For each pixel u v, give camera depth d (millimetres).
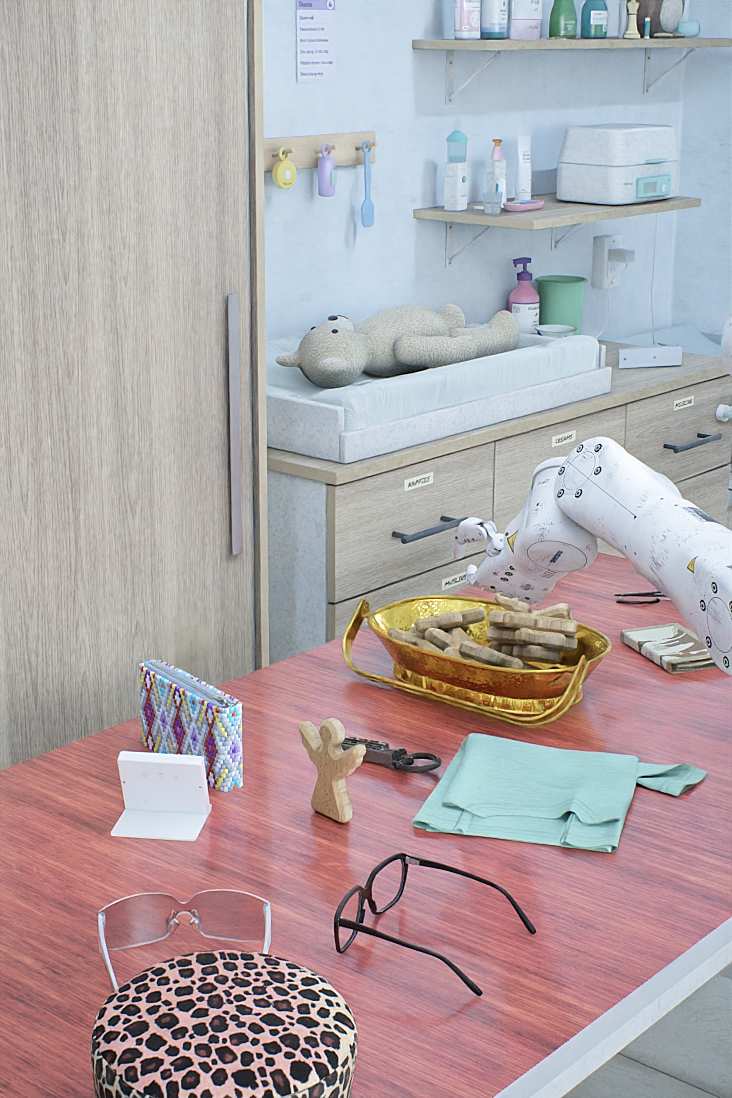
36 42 1981
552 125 3871
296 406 2861
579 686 1993
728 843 1729
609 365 3629
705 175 4247
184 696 1857
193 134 2188
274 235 3283
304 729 1778
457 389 3021
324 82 3303
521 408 3153
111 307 2143
